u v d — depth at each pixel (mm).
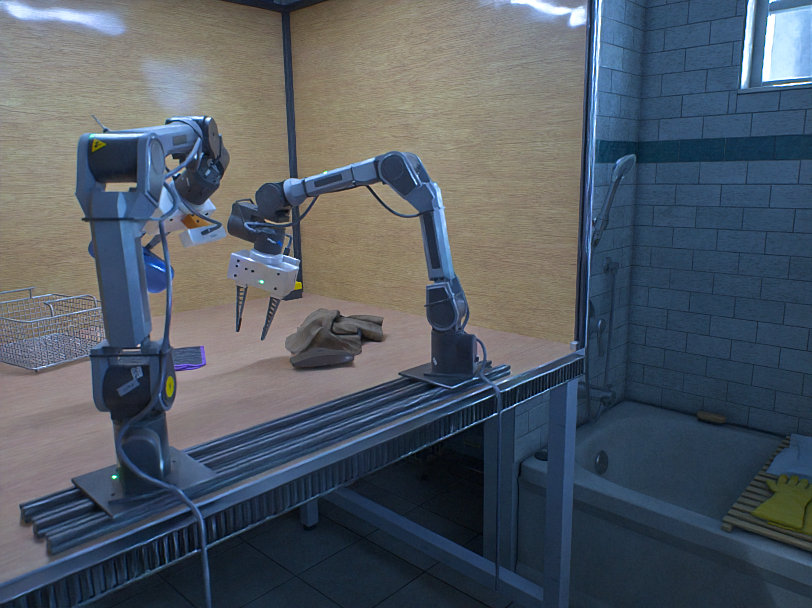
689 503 2258
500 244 1626
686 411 2360
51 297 1688
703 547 1617
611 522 1800
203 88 1915
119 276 747
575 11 1389
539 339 1580
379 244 1943
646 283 2388
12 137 1577
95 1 1671
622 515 1760
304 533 2366
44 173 1638
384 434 1025
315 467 913
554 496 1560
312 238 2173
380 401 1112
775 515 1588
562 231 1496
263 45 2040
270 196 1260
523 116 1521
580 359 1427
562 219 1491
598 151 2109
